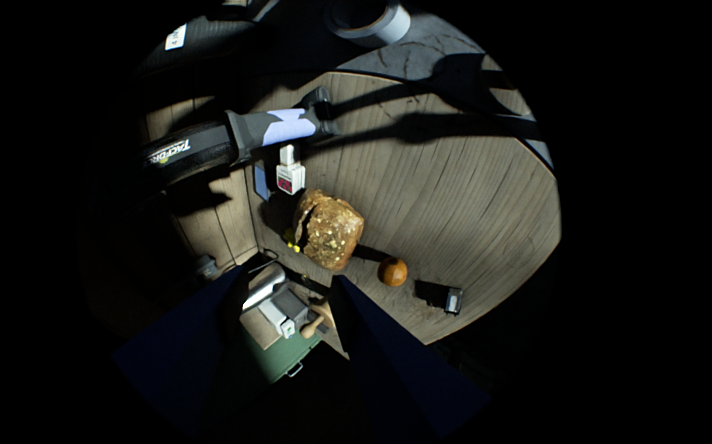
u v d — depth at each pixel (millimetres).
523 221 119
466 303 232
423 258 270
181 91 257
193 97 299
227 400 594
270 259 813
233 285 55
